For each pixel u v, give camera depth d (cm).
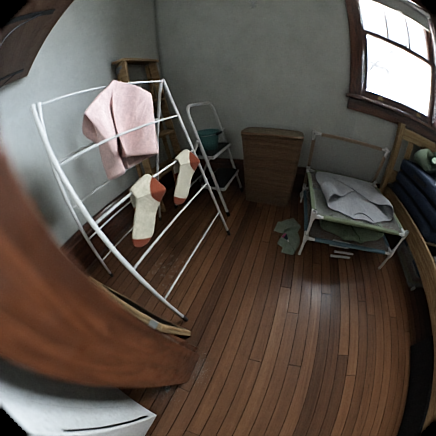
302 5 45.9
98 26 42.0
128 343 19.4
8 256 5.6
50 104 46.4
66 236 76.6
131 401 34.1
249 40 79.3
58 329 9.3
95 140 44.9
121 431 14.9
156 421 31.4
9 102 22.2
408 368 26.6
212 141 109.6
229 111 122.6
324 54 68.4
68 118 60.7
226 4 60.1
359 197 84.3
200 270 92.7
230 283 85.2
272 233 111.5
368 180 110.9
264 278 85.9
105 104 39.2
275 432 27.3
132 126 53.6
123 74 75.0
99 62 60.8
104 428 11.4
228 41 83.6
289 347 56.7
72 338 10.7
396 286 65.1
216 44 87.3
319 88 86.7
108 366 14.9
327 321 62.5
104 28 46.7
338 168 117.7
